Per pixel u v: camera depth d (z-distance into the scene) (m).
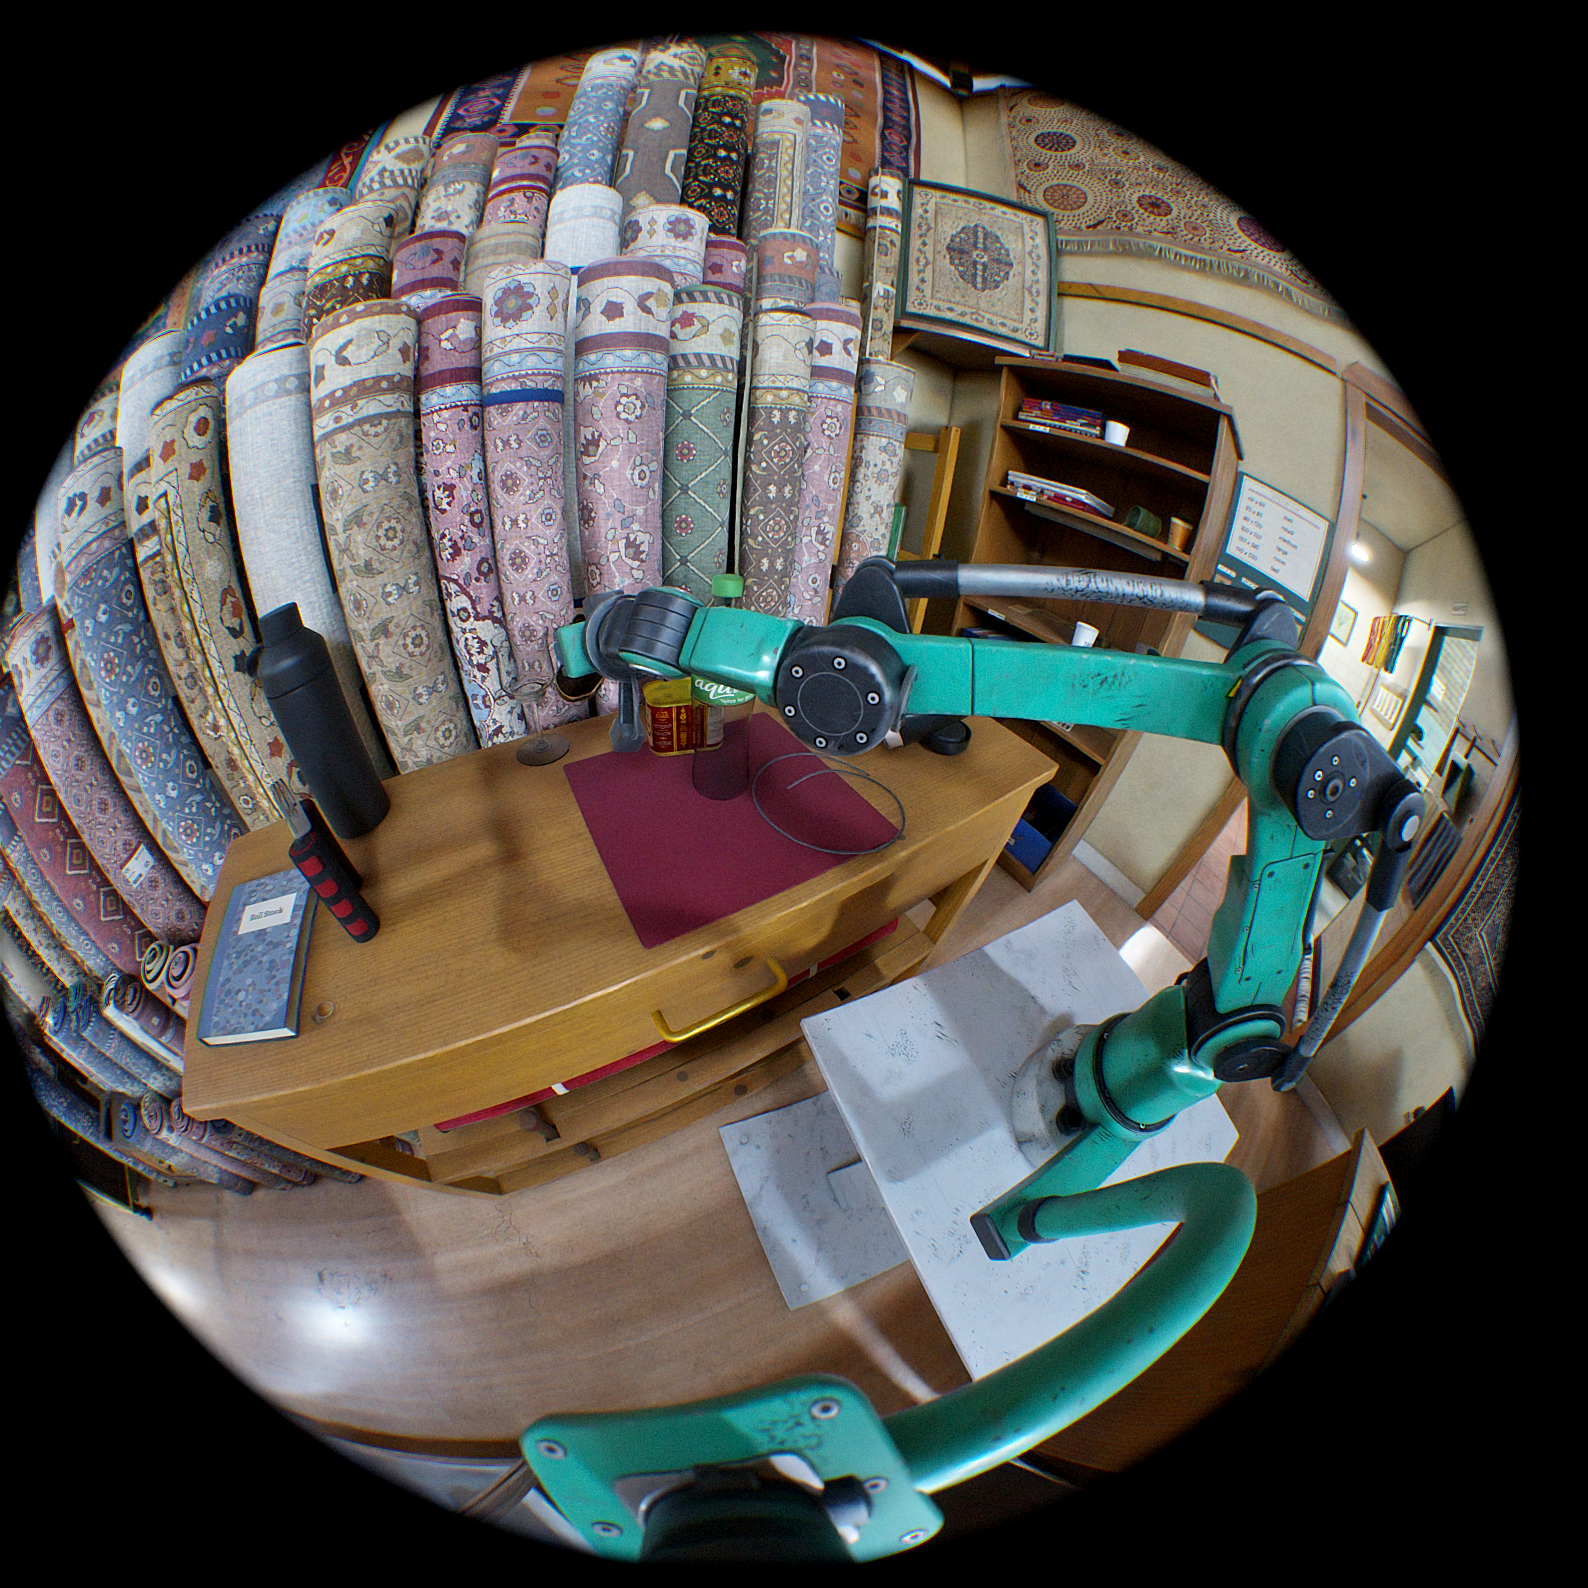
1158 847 1.389
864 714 0.175
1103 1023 0.272
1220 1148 0.217
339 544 0.353
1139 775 1.410
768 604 0.736
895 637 0.186
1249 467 0.593
